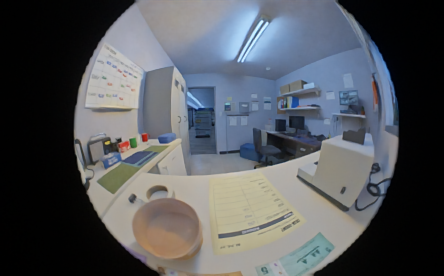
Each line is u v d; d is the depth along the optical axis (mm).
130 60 400
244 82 2761
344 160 129
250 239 107
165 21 441
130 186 168
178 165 837
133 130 685
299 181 279
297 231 100
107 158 175
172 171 673
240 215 176
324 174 185
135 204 114
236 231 129
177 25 607
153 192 194
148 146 640
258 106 2946
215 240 103
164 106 938
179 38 889
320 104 1499
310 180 233
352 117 809
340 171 135
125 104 518
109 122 317
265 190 264
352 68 555
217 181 320
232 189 278
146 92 835
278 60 1700
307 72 1649
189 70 2106
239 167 2087
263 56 1628
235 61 1896
